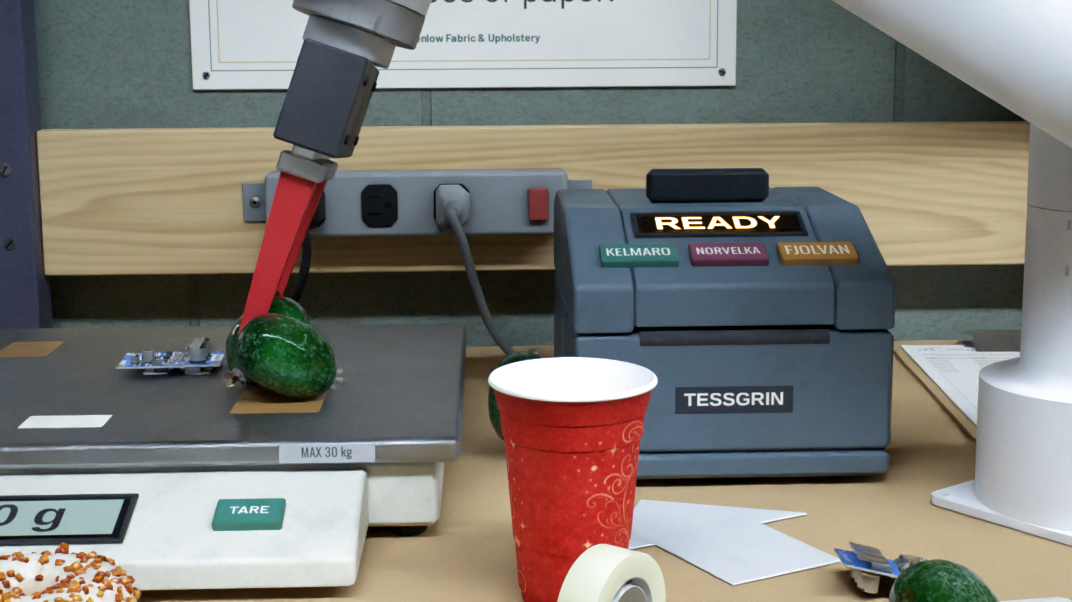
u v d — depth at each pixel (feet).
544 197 4.102
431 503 2.732
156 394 3.008
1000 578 2.549
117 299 4.394
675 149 4.225
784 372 3.007
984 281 4.486
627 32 4.319
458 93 4.340
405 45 3.019
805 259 3.038
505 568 2.609
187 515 2.555
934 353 4.190
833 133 4.235
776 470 3.038
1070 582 2.529
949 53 2.430
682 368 2.998
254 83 4.301
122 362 3.190
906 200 4.273
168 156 4.173
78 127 4.313
